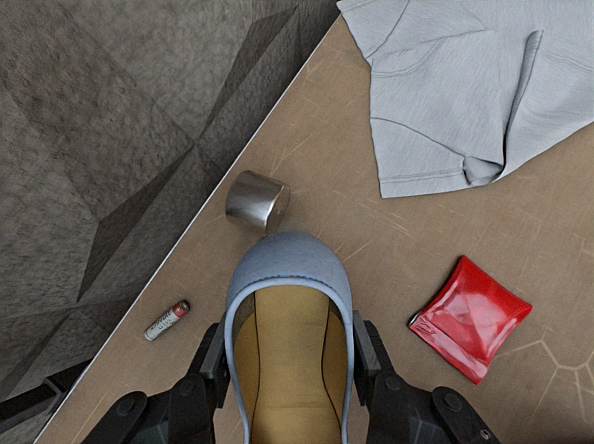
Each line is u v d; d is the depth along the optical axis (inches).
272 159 11.21
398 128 10.87
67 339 13.67
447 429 2.89
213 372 3.63
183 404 3.14
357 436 8.87
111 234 11.62
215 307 10.18
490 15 11.35
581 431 8.33
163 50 9.36
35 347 11.78
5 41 5.94
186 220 16.81
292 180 10.93
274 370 6.23
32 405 9.01
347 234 10.27
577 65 10.52
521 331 9.05
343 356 4.88
